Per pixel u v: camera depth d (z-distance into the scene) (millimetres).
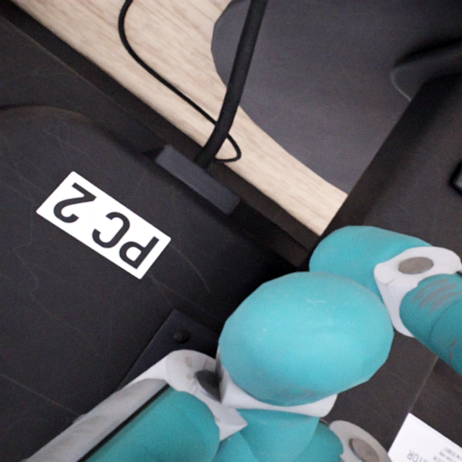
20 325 285
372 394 303
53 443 101
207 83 494
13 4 496
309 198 573
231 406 125
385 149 354
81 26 493
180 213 332
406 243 167
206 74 486
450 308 144
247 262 349
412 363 317
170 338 319
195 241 335
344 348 103
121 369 305
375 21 373
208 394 124
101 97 359
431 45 373
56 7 486
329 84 428
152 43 480
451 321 142
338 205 565
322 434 137
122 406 110
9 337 282
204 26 446
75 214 303
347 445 141
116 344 306
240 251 348
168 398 117
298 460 131
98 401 298
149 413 111
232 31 421
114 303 308
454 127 350
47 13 495
